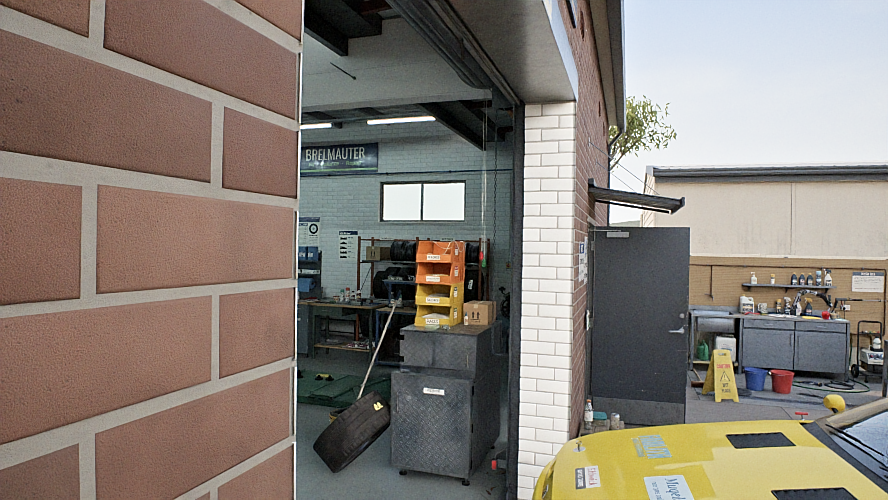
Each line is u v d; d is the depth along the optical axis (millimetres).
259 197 520
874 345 7487
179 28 418
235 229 485
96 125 353
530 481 3647
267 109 528
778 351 7660
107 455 363
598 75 6091
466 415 3955
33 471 315
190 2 428
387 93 4806
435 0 2118
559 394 3590
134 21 378
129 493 380
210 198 456
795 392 6818
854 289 7841
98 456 357
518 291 3760
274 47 534
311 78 5067
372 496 3854
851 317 7854
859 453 2316
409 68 4738
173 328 418
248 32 496
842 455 2373
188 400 437
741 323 7828
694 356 8282
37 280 317
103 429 363
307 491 3905
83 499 348
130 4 374
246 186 498
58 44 328
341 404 5878
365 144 10578
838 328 7414
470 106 7535
